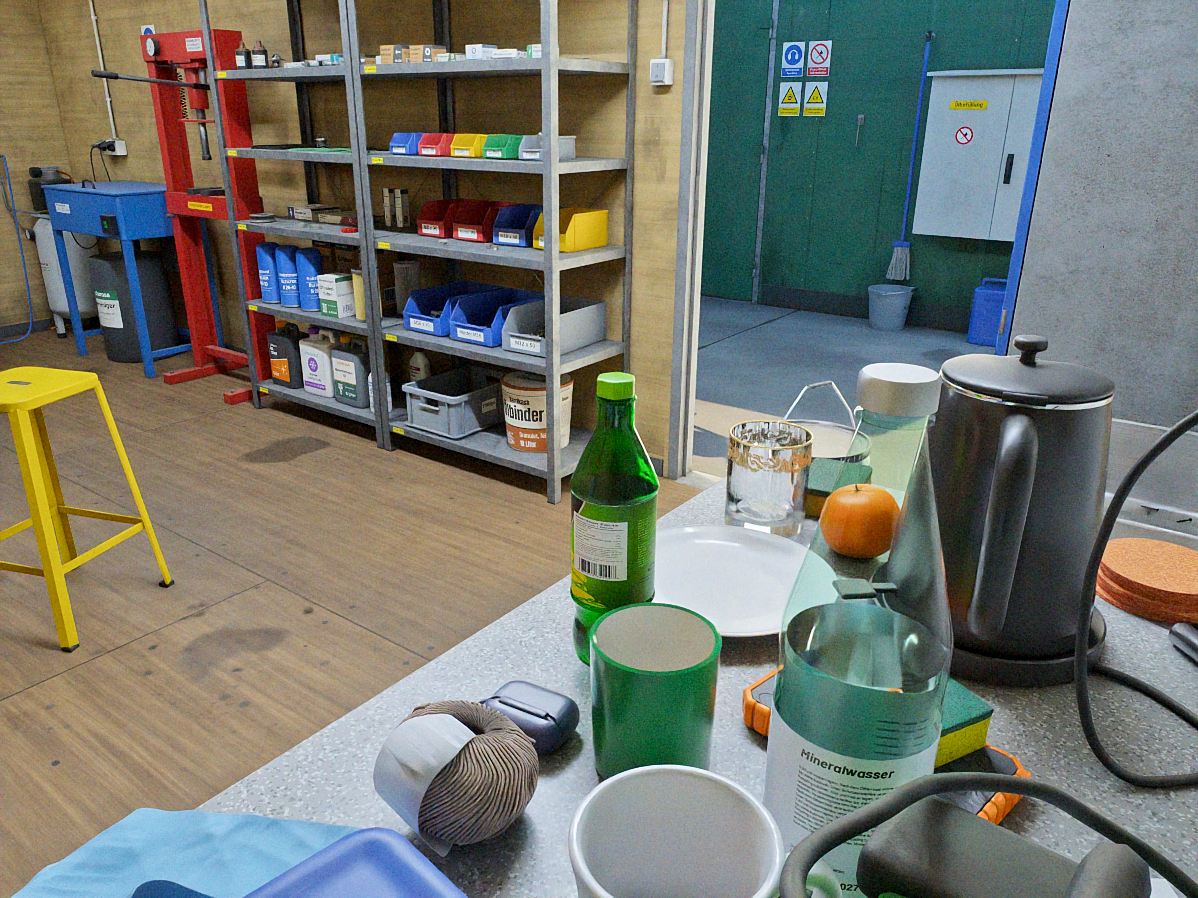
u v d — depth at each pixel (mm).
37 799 1795
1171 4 1324
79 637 2346
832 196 5891
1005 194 4978
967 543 658
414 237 3386
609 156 3133
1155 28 1343
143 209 4397
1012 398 615
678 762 542
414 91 3603
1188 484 1352
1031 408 618
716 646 541
